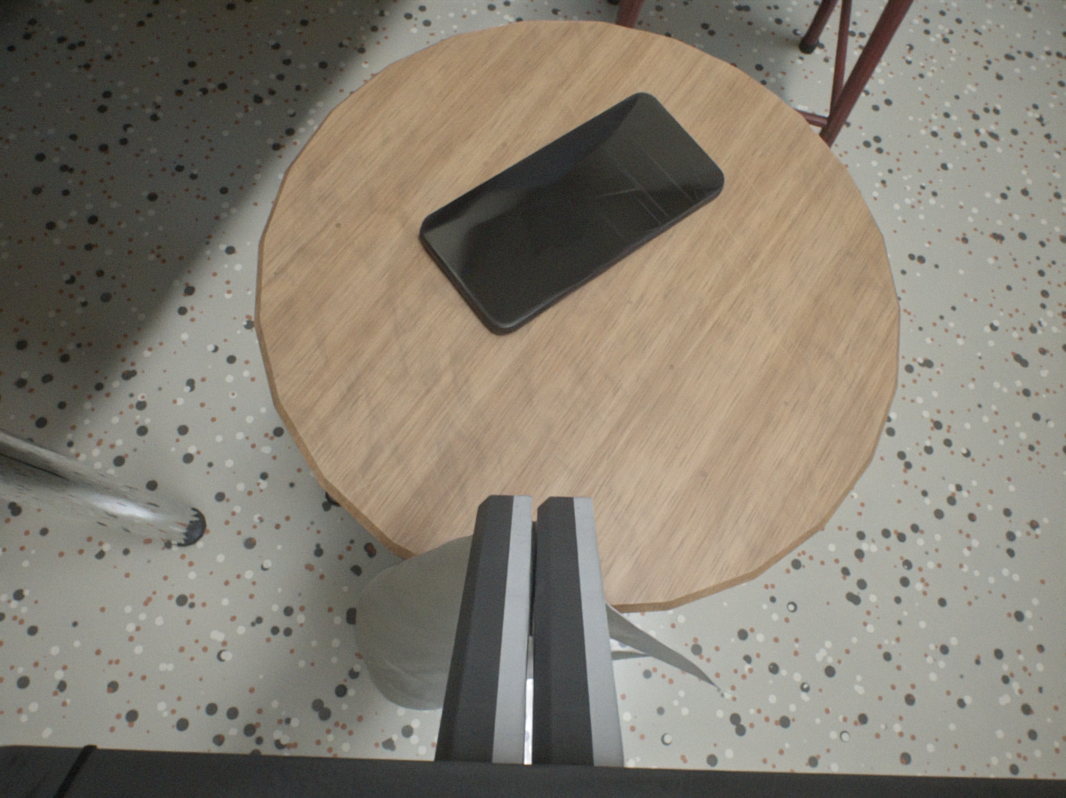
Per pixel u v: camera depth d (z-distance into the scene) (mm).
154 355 791
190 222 843
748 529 322
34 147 855
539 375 336
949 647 771
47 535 725
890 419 846
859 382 349
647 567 313
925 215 938
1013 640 779
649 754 713
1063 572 807
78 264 815
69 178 846
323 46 935
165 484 750
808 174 384
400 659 319
